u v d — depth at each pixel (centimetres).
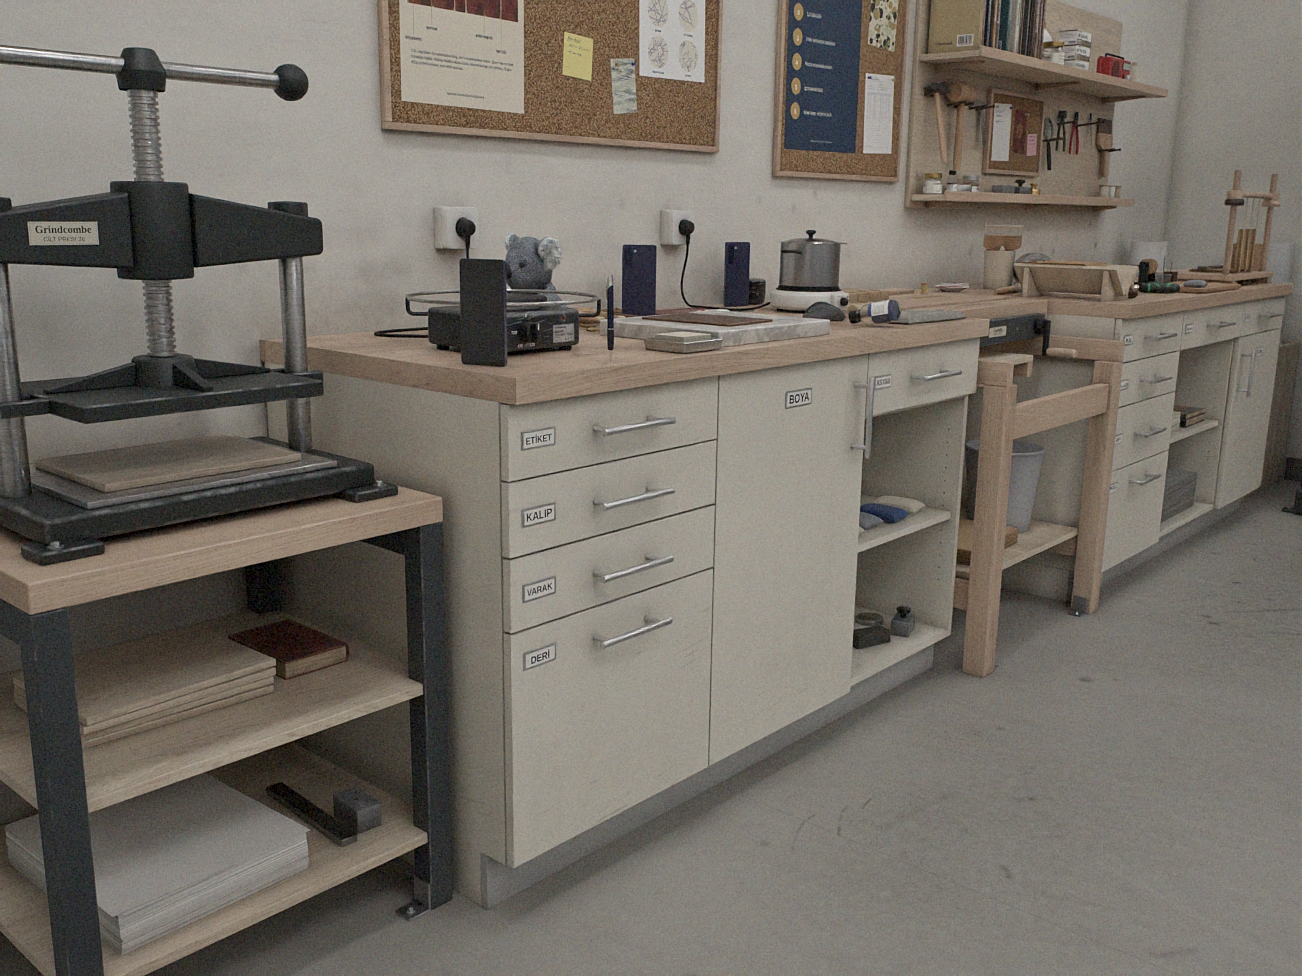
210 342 211.9
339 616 215.3
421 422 190.1
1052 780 247.1
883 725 272.6
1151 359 359.7
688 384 206.2
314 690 186.9
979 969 184.9
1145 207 531.9
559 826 199.2
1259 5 514.8
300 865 183.6
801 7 321.6
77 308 193.9
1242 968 186.1
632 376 192.1
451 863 200.0
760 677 237.3
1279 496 502.8
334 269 228.3
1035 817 231.9
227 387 171.4
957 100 380.7
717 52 298.7
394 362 192.4
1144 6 496.0
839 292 292.9
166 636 195.8
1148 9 499.6
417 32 232.4
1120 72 453.1
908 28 364.9
